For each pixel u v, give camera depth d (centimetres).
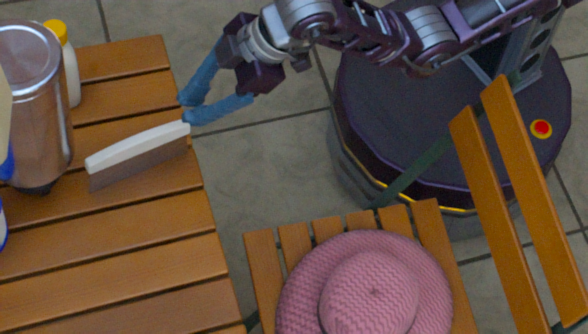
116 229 160.5
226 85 264.3
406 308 182.4
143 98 173.8
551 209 168.5
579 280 162.5
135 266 157.9
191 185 167.1
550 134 244.7
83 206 161.4
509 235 174.2
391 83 243.4
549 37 241.2
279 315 185.8
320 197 252.7
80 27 264.6
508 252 173.8
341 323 178.8
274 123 261.1
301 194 252.0
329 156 259.3
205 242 162.3
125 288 155.8
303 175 254.9
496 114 180.3
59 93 141.3
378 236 196.8
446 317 191.6
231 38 145.7
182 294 157.1
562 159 273.4
